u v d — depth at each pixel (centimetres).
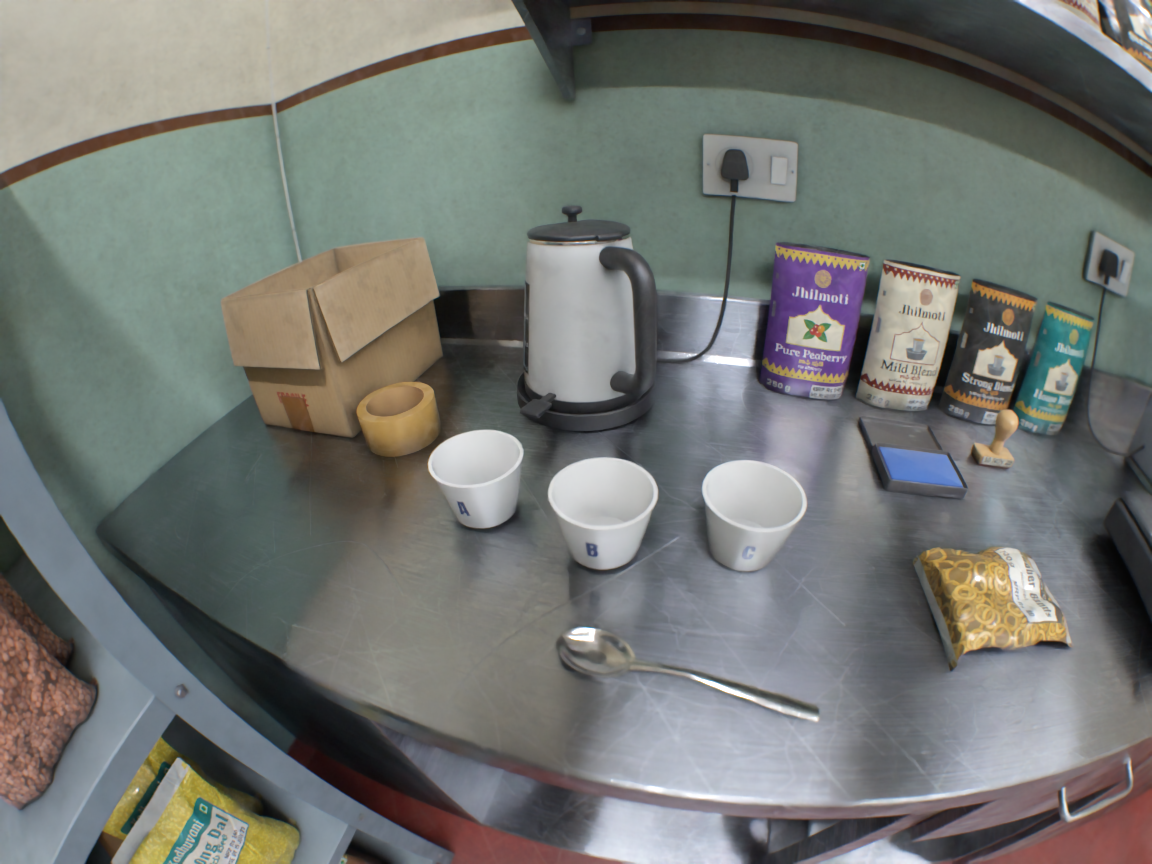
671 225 62.7
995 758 17.7
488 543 41.3
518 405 61.4
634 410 55.6
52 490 38.9
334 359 51.9
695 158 56.2
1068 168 32.7
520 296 72.9
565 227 47.9
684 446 51.6
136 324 51.2
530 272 50.5
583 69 52.7
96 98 30.9
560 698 28.7
